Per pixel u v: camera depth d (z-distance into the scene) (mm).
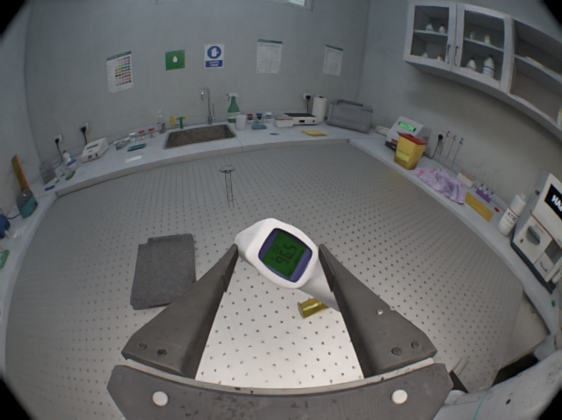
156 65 1003
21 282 192
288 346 308
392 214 651
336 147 1140
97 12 440
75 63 599
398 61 1277
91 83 790
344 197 712
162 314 78
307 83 1603
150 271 382
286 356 292
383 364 54
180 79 1159
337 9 1185
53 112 680
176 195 649
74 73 643
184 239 468
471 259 477
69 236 414
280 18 1129
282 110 1681
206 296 98
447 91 994
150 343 58
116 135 1124
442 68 774
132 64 900
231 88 1379
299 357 291
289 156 966
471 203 787
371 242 537
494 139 769
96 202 573
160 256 421
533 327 240
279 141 1142
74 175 742
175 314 80
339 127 1579
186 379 50
